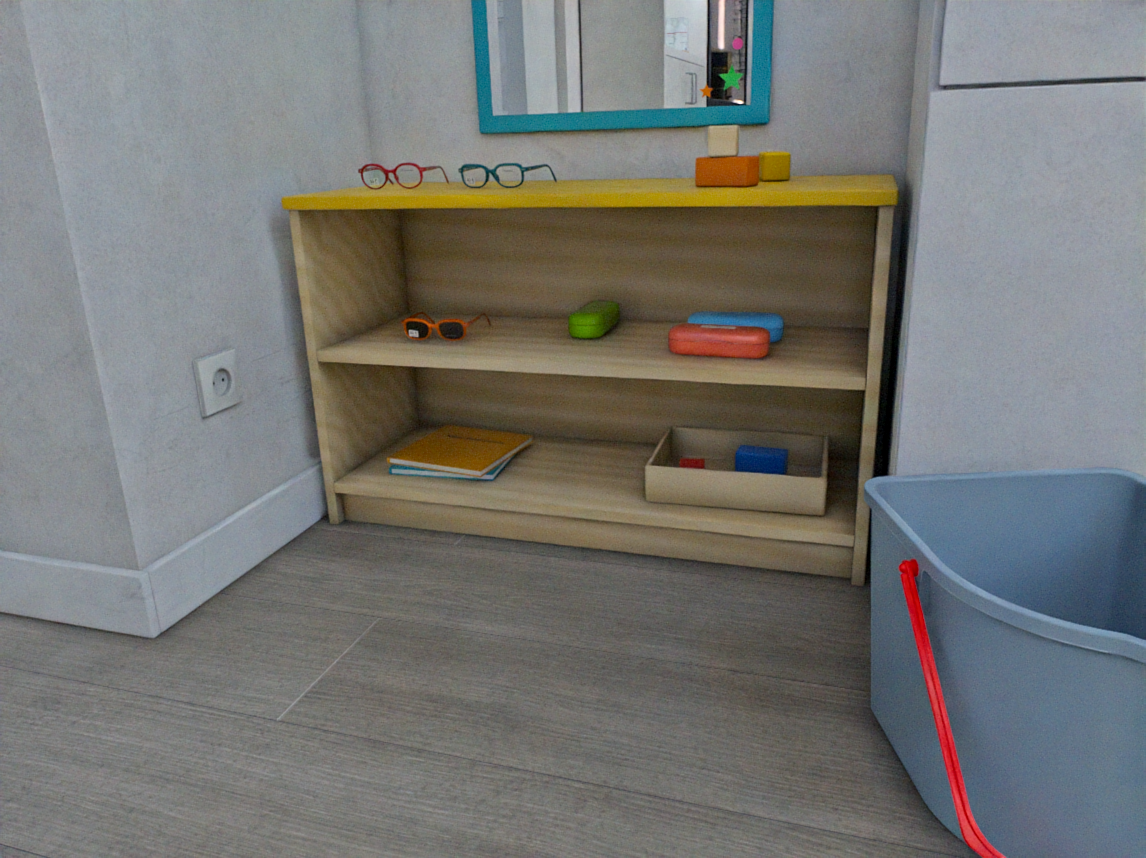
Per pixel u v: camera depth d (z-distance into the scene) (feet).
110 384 3.634
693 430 4.983
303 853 2.696
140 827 2.821
